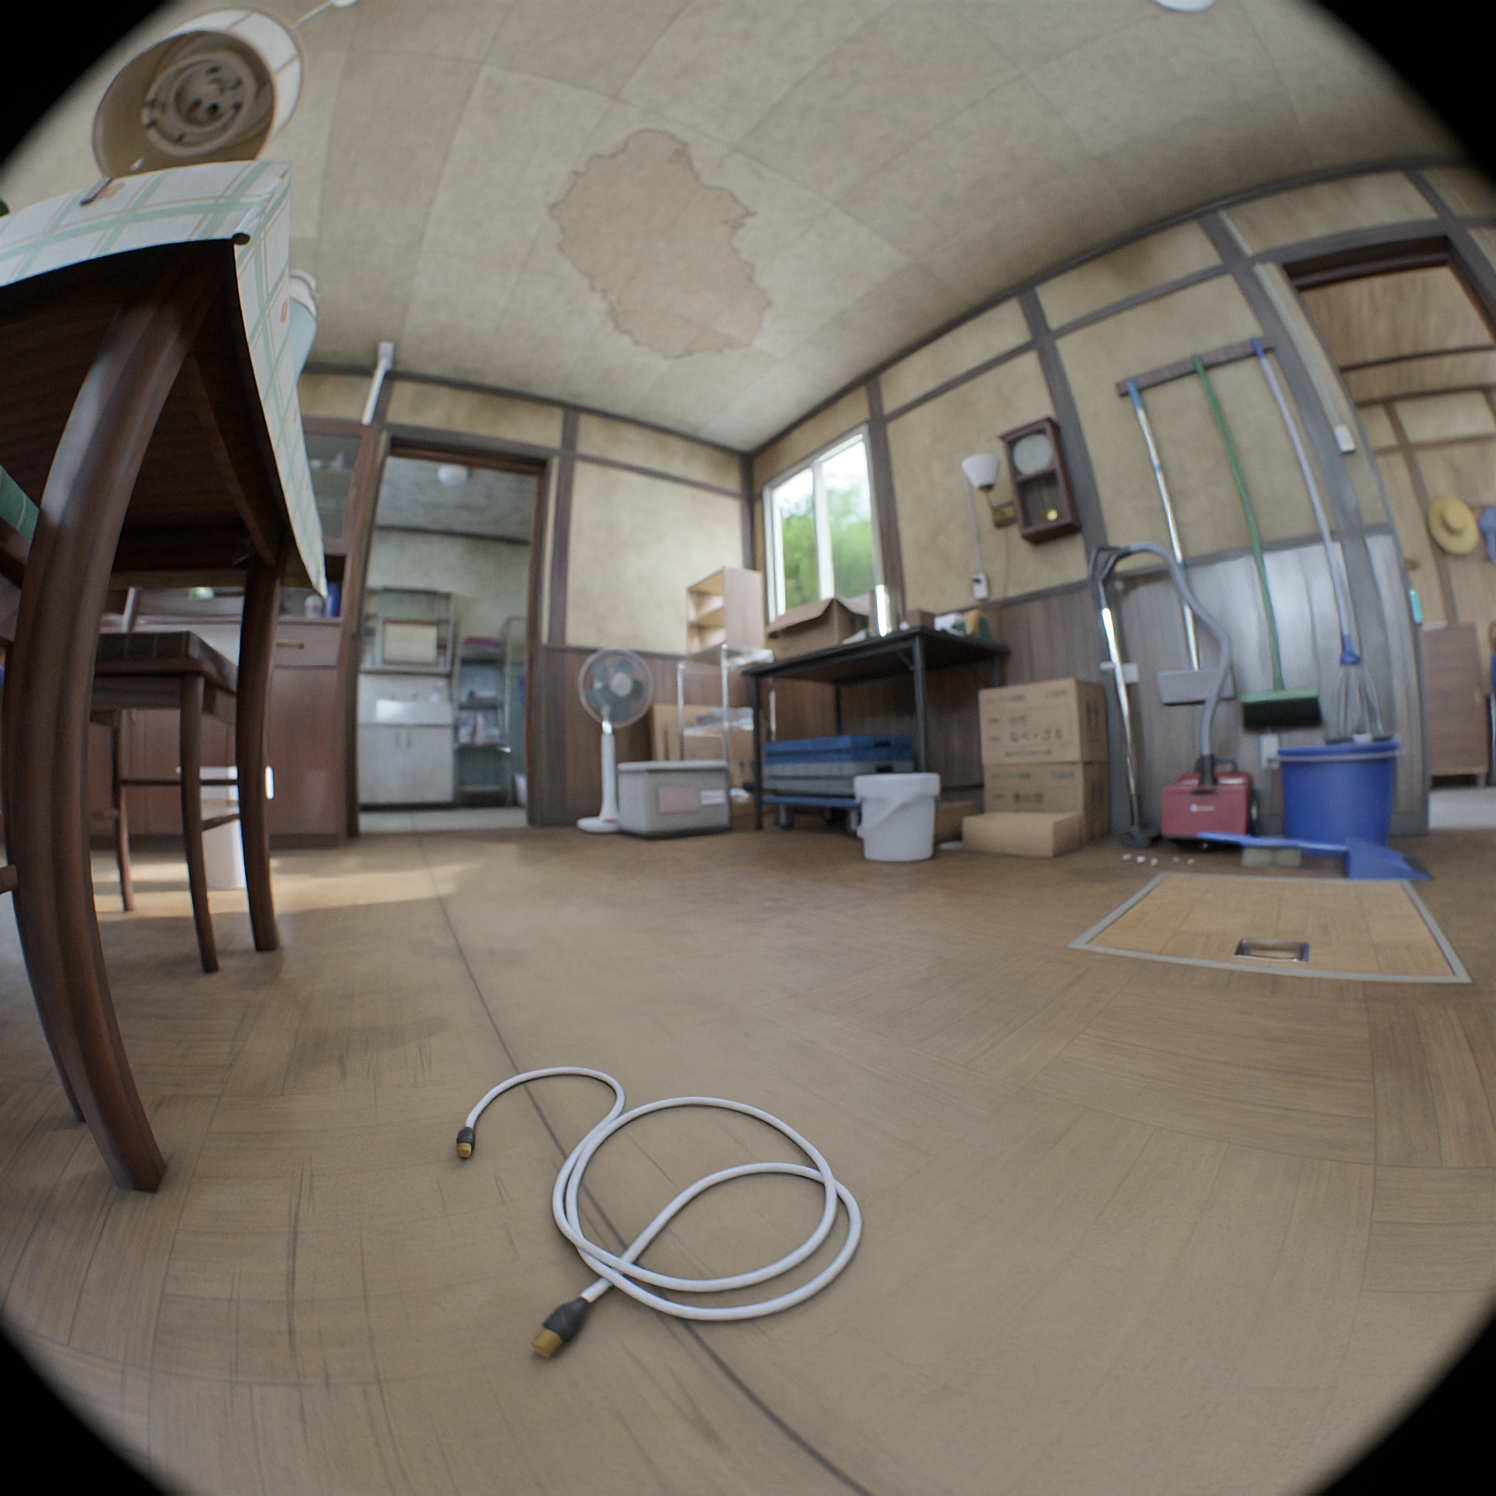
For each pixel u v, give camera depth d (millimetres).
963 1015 553
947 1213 259
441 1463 70
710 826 2402
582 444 2921
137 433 189
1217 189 870
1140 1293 147
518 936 897
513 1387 128
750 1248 246
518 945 846
